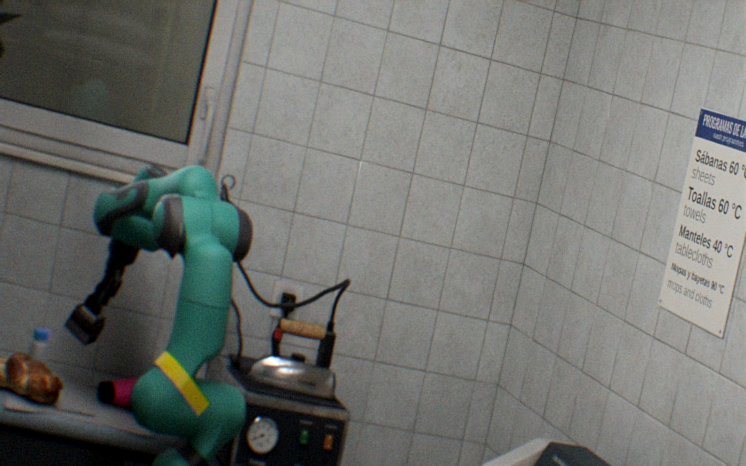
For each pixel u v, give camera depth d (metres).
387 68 4.307
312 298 3.943
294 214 4.235
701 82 3.899
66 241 3.965
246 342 4.212
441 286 4.446
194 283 3.221
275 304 3.964
